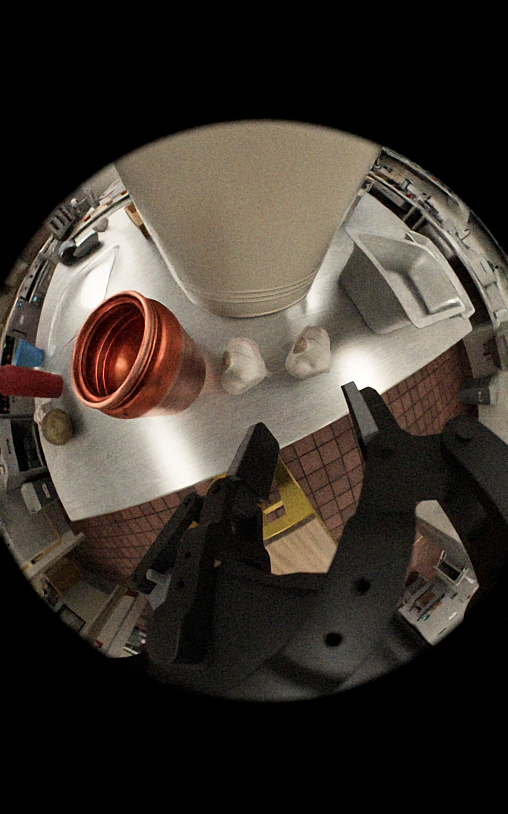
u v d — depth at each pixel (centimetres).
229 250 10.1
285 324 22.6
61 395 19.9
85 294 19.8
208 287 15.7
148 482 21.5
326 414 23.0
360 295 20.2
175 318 12.5
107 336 12.9
